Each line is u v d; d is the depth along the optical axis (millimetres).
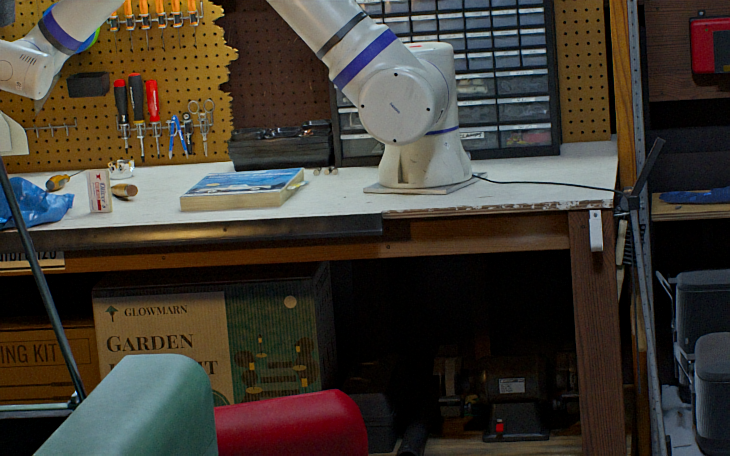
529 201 4332
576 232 4324
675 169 5180
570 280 5271
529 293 5291
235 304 4803
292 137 4924
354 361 5073
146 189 4825
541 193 4406
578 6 4920
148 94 5068
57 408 2551
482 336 5238
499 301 5306
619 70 4712
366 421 4777
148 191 4797
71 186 4943
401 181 4536
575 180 4518
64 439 2219
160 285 4812
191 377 2484
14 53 4516
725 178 5168
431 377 5369
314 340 4800
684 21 4999
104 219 4507
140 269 4508
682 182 5184
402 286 5332
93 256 4515
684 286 4926
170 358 2514
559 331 5300
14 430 2472
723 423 4539
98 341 4853
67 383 5002
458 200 4403
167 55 5076
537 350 5318
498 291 5301
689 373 4730
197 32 5055
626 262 4381
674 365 5278
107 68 5103
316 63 5152
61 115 5142
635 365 5078
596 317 4354
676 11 4997
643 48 5132
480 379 4793
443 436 4882
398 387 4939
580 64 4946
